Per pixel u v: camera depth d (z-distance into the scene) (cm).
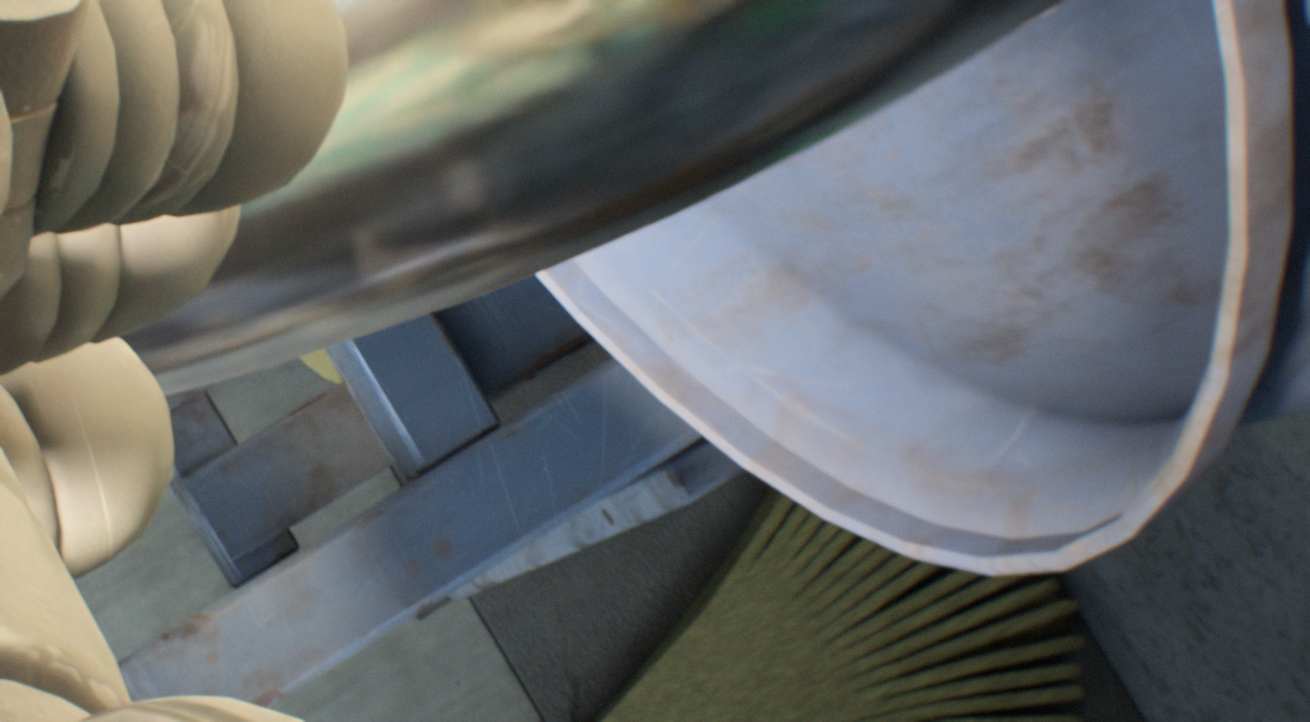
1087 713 269.0
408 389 104.9
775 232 83.5
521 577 263.2
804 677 258.8
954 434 74.4
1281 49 51.0
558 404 105.1
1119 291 80.0
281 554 140.0
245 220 25.6
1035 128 85.7
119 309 16.1
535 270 27.9
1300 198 54.9
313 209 25.7
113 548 17.7
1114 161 84.2
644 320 82.7
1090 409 73.2
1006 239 83.1
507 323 108.4
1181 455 58.8
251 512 139.6
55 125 13.1
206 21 13.6
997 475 71.3
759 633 258.9
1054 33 87.9
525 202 26.5
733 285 82.1
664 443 105.5
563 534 122.5
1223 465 235.8
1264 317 55.4
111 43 13.3
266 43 13.8
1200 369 75.3
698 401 80.6
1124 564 258.4
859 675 259.3
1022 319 79.9
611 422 105.3
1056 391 75.1
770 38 26.4
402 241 26.3
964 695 267.5
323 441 140.6
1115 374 75.8
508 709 261.3
